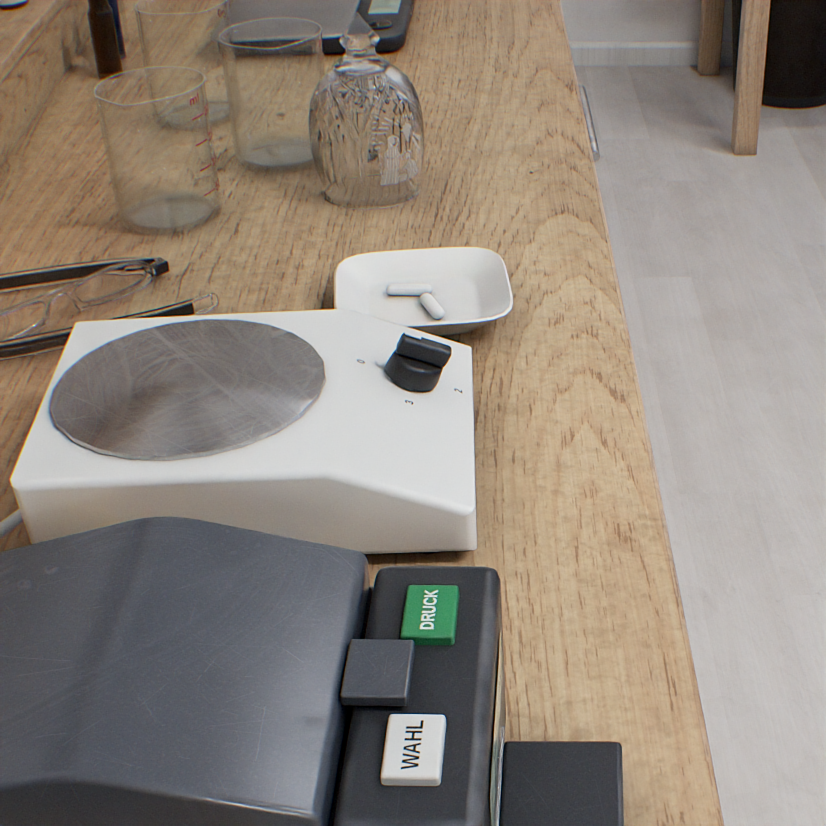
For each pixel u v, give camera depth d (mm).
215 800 373
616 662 550
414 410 611
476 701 418
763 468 1940
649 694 537
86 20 1115
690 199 2598
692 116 2923
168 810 375
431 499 570
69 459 560
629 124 2882
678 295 2310
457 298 755
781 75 2909
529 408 685
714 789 502
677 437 1994
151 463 558
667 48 3141
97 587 427
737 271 2379
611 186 2638
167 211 817
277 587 438
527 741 495
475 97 1003
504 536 609
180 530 446
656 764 510
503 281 748
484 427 672
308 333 635
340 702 413
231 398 588
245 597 431
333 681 416
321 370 605
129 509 560
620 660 551
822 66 2903
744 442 1987
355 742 405
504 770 484
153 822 379
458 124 962
